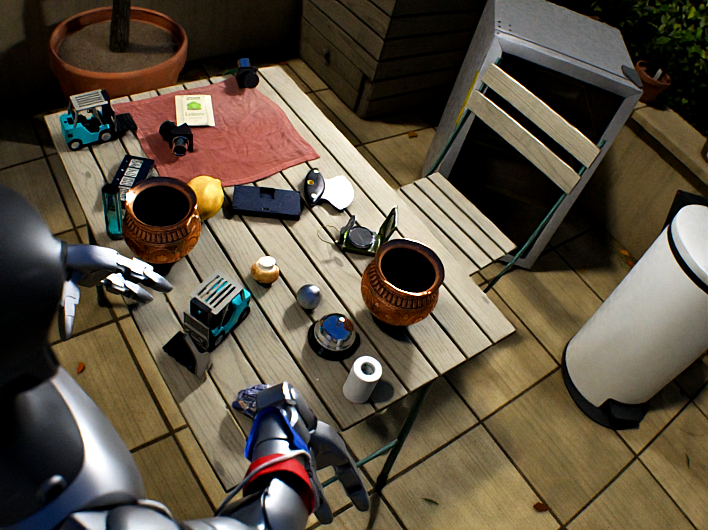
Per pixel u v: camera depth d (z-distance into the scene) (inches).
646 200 91.28
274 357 36.57
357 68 98.35
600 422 72.84
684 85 96.93
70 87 71.75
